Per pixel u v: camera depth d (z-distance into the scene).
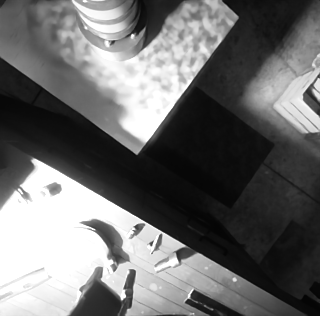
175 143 1.223
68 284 0.354
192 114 1.212
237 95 1.229
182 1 0.461
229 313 0.396
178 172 1.250
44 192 0.330
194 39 0.475
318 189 1.373
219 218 1.321
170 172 1.246
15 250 0.337
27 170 0.322
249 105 1.246
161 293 0.376
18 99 0.786
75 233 0.344
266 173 1.316
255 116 1.259
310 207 1.385
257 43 1.202
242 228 1.349
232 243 0.895
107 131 0.480
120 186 0.619
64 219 0.339
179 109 1.201
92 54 0.455
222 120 1.236
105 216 0.346
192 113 1.212
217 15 0.474
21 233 0.334
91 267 0.355
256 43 1.201
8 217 0.329
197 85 1.196
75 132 1.100
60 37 0.444
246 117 1.253
